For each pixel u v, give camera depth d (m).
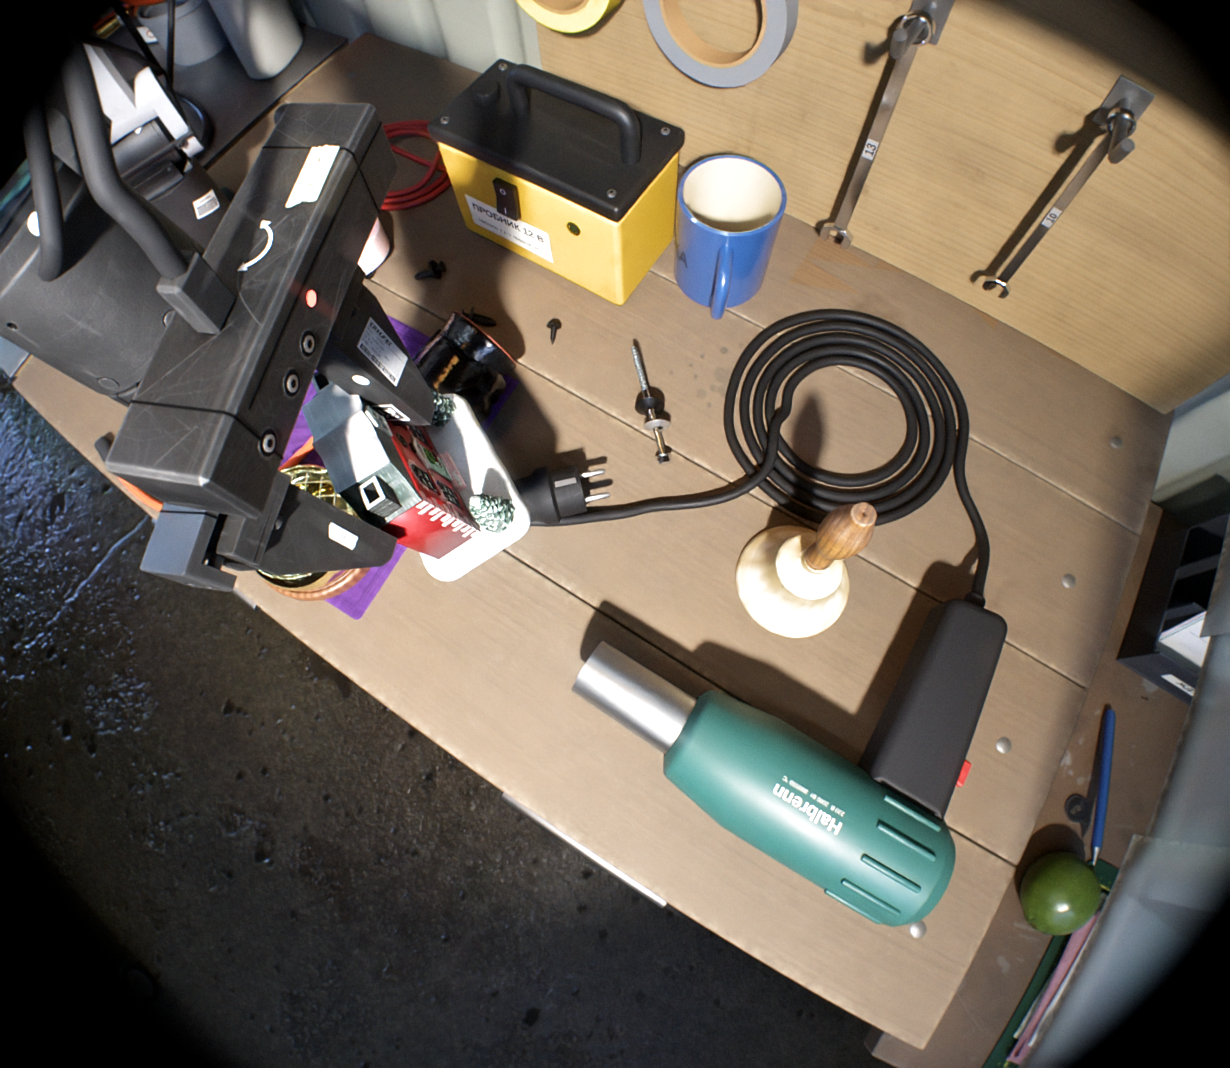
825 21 0.392
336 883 1.147
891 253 0.532
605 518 0.460
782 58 0.433
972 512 0.461
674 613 0.445
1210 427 0.492
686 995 1.082
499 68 0.465
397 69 0.640
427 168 0.588
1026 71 0.345
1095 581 0.449
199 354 0.141
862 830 0.332
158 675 1.278
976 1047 0.448
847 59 0.407
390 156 0.188
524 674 0.433
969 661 0.383
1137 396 0.496
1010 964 0.470
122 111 0.393
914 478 0.478
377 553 0.275
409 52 0.650
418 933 1.119
